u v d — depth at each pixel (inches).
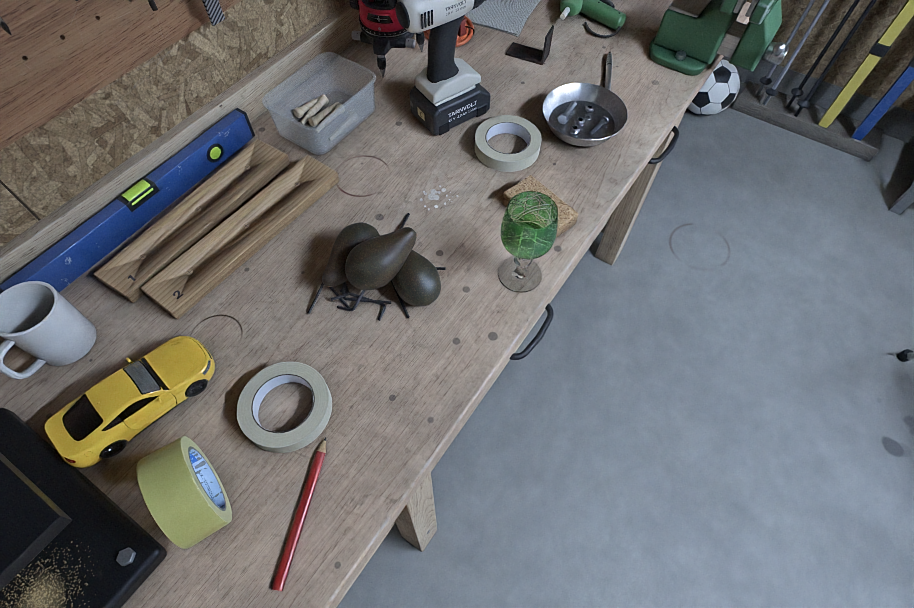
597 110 39.67
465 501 60.15
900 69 83.04
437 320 31.23
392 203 35.73
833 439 64.14
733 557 57.58
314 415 27.29
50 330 27.26
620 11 46.88
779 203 82.67
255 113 39.35
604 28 45.65
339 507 25.97
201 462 25.70
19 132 27.15
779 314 72.73
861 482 61.68
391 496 26.24
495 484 61.11
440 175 37.04
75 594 23.14
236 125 36.90
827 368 68.78
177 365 27.91
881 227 80.39
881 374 68.43
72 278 32.23
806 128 88.87
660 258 77.31
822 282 75.39
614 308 73.02
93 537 24.25
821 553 57.90
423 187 36.47
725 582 56.38
